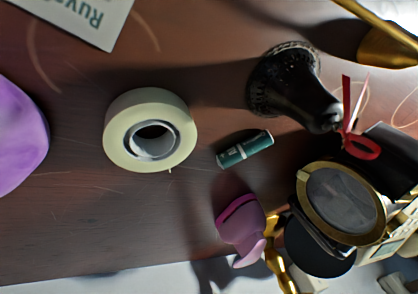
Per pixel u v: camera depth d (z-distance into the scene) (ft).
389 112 0.733
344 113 0.345
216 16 0.363
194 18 0.355
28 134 0.332
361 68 0.553
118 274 0.919
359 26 0.466
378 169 0.565
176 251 0.932
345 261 0.881
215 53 0.405
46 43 0.315
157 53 0.373
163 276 0.997
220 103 0.485
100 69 0.361
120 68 0.370
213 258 1.189
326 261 0.901
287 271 1.361
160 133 0.488
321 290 1.239
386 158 0.561
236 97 0.488
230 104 0.496
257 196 0.833
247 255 0.708
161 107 0.371
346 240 0.620
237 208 0.785
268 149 0.656
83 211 0.578
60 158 0.449
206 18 0.361
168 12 0.338
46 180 0.474
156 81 0.405
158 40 0.360
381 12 0.461
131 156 0.422
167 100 0.384
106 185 0.542
